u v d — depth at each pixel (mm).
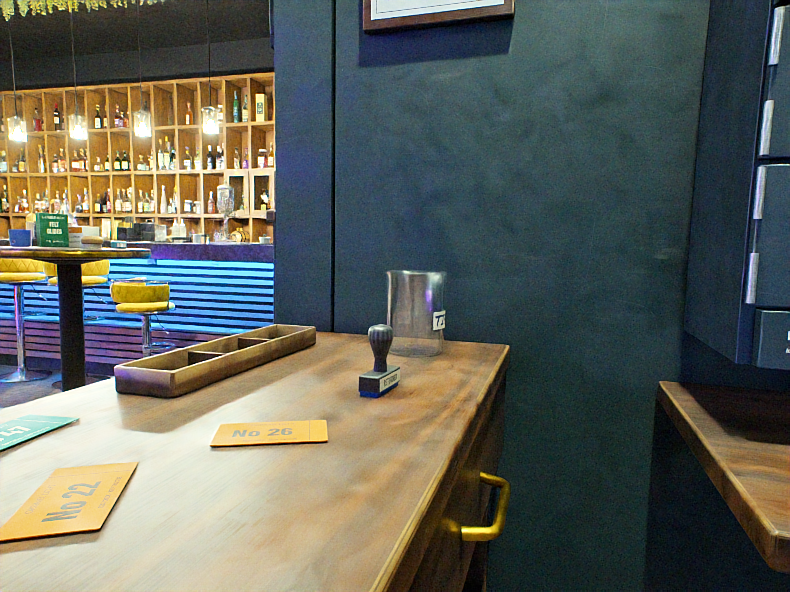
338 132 947
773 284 539
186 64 6979
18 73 7798
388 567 265
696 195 770
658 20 787
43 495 330
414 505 326
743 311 564
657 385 828
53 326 4424
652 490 843
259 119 6374
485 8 838
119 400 533
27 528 293
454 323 914
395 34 902
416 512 318
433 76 889
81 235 2073
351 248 959
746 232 558
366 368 686
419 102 900
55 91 7176
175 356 640
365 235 949
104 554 273
